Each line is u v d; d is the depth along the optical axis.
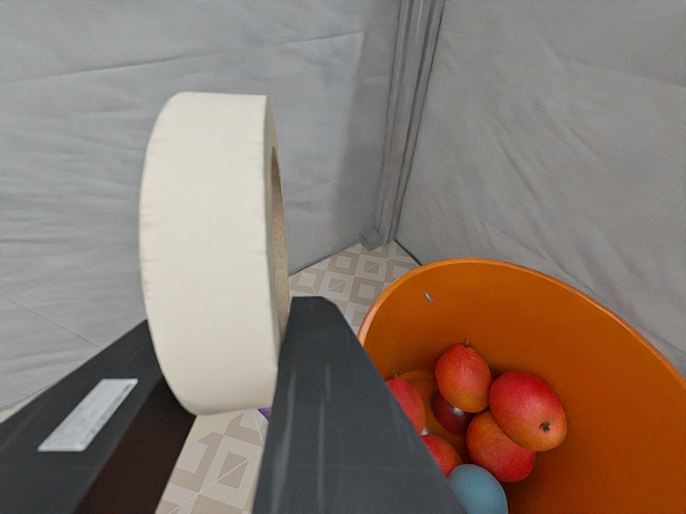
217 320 0.055
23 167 0.263
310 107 0.375
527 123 0.313
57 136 0.262
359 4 0.327
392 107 0.434
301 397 0.057
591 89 0.254
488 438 0.311
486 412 0.335
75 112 0.258
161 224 0.051
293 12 0.295
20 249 0.304
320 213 0.527
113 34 0.237
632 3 0.214
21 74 0.226
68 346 0.424
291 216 0.496
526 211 0.355
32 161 0.264
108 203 0.323
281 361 0.066
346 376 0.062
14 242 0.297
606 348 0.246
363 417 0.054
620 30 0.224
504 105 0.330
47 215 0.297
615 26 0.226
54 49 0.226
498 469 0.299
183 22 0.254
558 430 0.259
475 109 0.365
